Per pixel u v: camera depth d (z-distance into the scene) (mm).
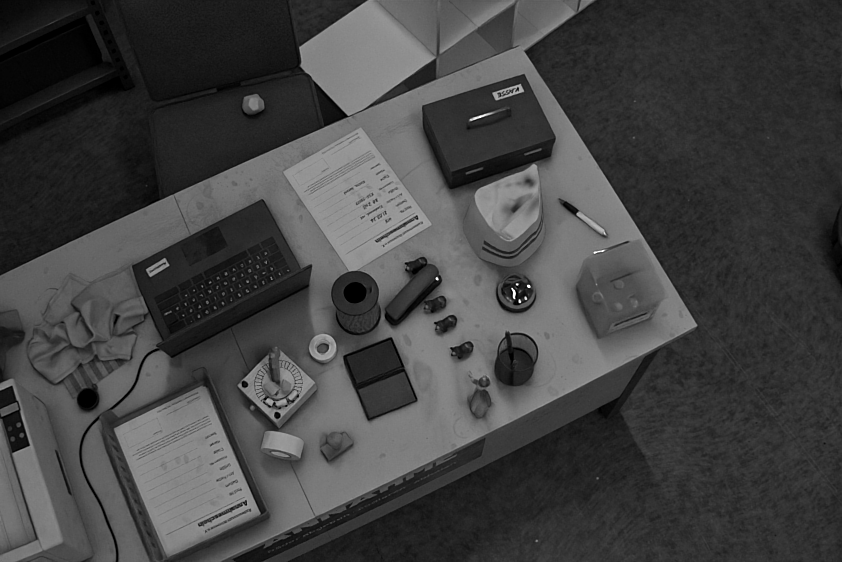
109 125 3213
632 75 3271
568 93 3243
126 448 2019
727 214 3072
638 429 2812
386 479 2002
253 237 2191
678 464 2771
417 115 2328
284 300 2152
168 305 2130
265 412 2007
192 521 1961
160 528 1955
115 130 3205
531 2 3374
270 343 2115
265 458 2020
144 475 1997
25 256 3032
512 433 2336
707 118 3207
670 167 3136
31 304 2152
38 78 3073
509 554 2680
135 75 3288
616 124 3197
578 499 2737
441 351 2106
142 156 3165
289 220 2225
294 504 1983
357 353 2091
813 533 2684
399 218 2224
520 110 2234
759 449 2783
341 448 2010
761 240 3037
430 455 2021
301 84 2722
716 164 3141
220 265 2165
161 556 1932
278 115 2672
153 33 2438
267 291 1926
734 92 3248
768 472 2756
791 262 3008
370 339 2117
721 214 3072
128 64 3306
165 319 2115
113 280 2171
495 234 2079
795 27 3358
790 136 3183
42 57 3001
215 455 2014
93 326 2112
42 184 3131
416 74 3109
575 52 3307
